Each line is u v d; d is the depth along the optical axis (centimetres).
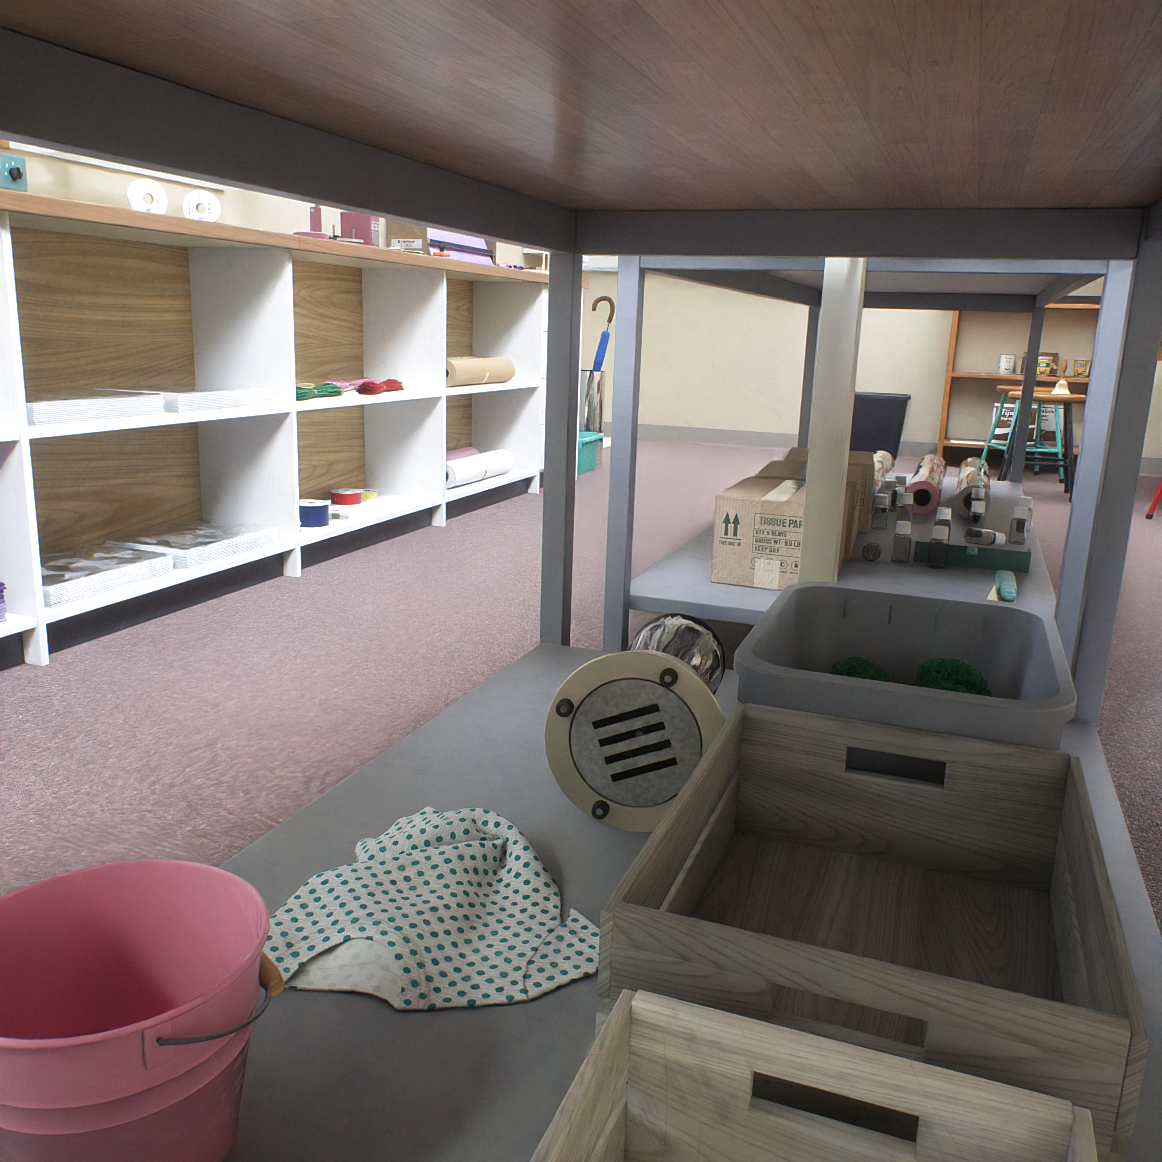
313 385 314.0
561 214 146.8
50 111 66.2
